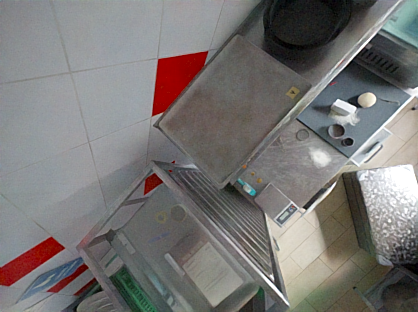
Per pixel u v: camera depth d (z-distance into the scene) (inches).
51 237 27.00
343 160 50.71
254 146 22.35
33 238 24.14
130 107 20.62
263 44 24.39
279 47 21.89
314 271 78.45
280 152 54.94
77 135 18.06
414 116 75.26
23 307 36.95
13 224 20.02
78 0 11.27
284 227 83.00
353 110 47.81
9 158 14.84
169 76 21.67
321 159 52.05
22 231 21.74
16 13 9.81
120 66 16.31
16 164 15.61
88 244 30.39
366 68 51.55
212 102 24.55
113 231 34.34
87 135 19.00
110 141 22.07
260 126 22.73
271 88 22.85
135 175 32.71
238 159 22.94
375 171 65.18
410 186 62.33
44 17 10.71
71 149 18.73
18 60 11.19
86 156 20.89
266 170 55.41
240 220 40.89
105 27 13.34
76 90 14.98
